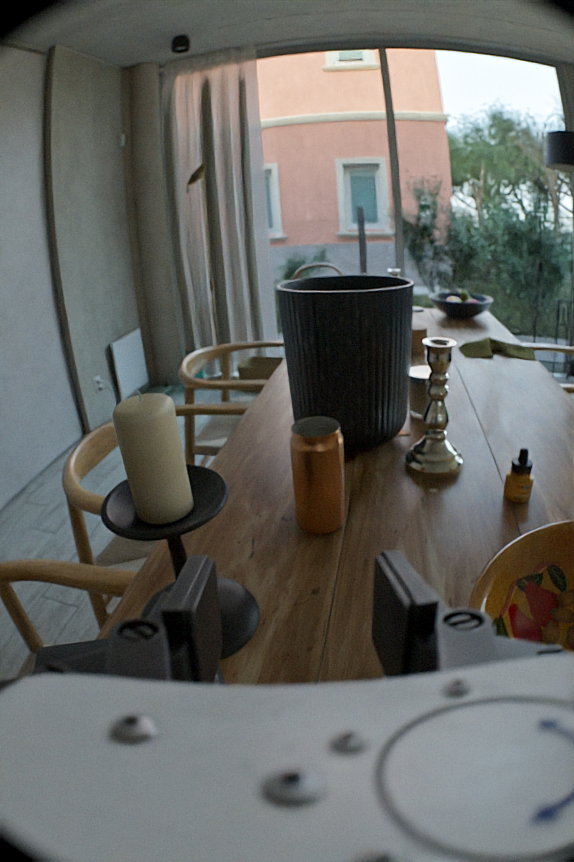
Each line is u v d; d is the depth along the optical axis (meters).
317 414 0.833
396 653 0.101
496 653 0.072
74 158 2.337
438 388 0.741
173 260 3.658
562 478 0.733
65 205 2.375
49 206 2.266
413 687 0.055
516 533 0.618
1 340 2.093
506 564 0.431
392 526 0.668
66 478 0.966
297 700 0.053
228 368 1.986
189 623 0.093
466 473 0.783
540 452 0.824
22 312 2.242
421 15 1.953
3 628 1.365
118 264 3.121
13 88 1.602
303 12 2.000
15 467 2.261
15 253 2.092
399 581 0.109
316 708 0.051
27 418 2.366
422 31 2.239
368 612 0.519
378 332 0.746
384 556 0.127
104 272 2.952
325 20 2.145
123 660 0.072
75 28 1.578
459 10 1.772
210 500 0.449
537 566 0.447
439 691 0.053
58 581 0.675
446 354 0.709
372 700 0.052
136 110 2.721
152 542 1.192
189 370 1.719
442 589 0.540
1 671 1.174
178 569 0.477
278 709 0.051
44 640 1.342
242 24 2.128
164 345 3.617
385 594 0.116
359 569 0.591
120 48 2.120
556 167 2.603
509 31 1.931
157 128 2.880
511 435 0.898
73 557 1.788
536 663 0.057
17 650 1.278
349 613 0.521
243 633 0.490
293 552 0.632
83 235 2.633
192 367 1.755
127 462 0.401
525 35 1.924
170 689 0.055
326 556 0.619
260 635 0.497
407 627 0.095
